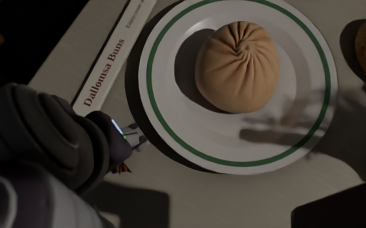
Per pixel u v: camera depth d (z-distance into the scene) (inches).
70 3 50.33
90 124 8.49
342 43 16.51
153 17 16.74
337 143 15.18
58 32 29.33
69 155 5.82
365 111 15.60
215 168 14.14
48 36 48.86
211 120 15.24
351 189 5.93
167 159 14.91
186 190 14.57
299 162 14.94
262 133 15.07
